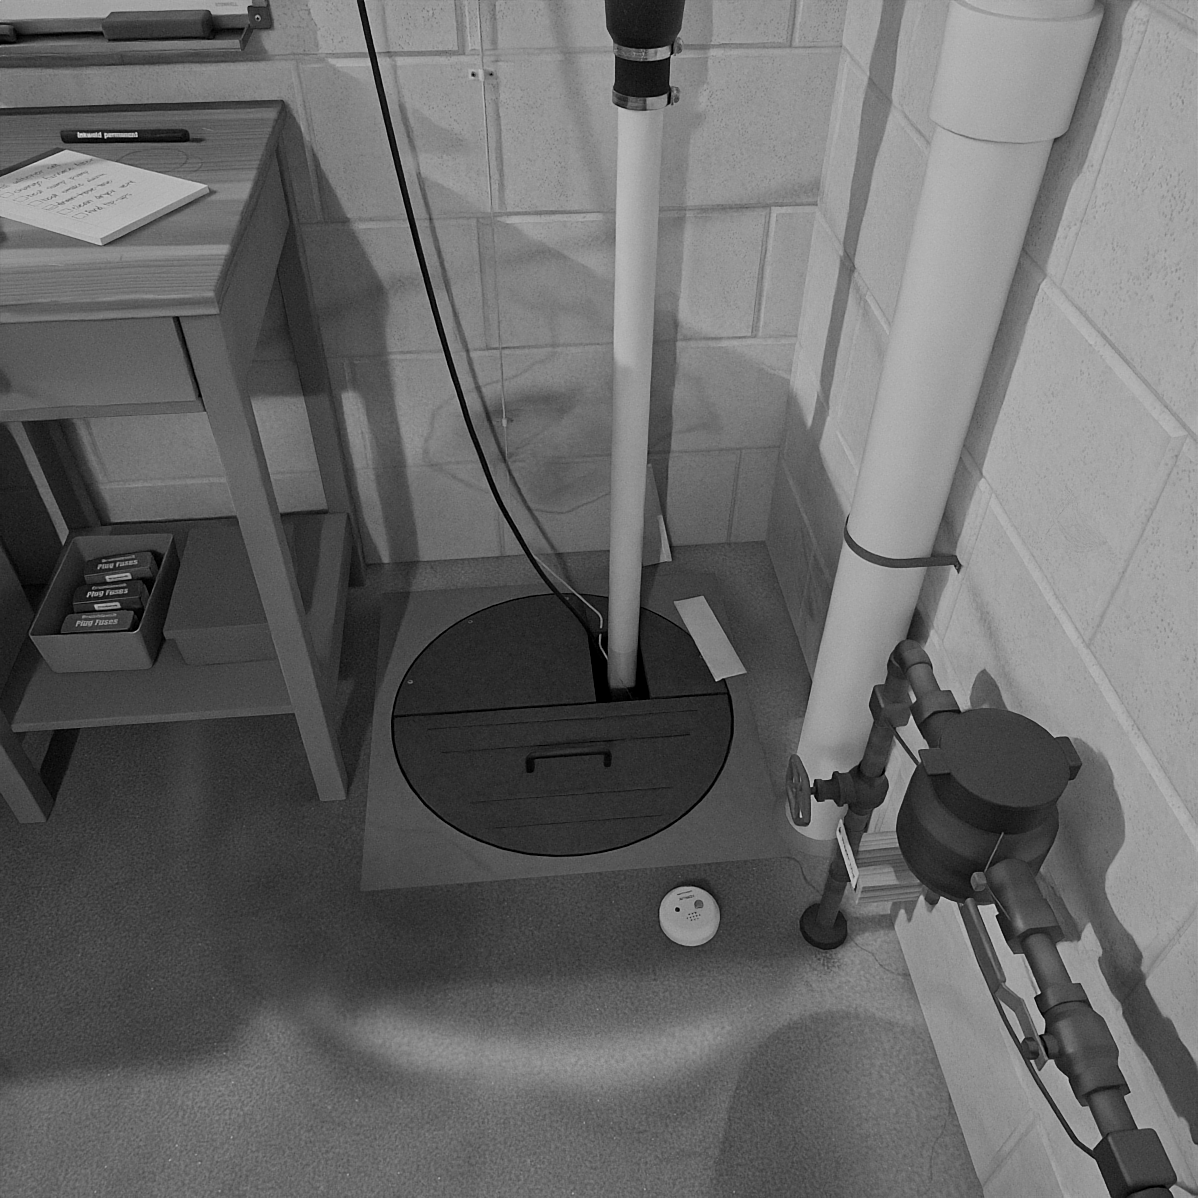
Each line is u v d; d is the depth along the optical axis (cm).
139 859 136.3
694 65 128.8
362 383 154.6
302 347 143.9
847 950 127.5
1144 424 71.9
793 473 161.7
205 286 90.8
